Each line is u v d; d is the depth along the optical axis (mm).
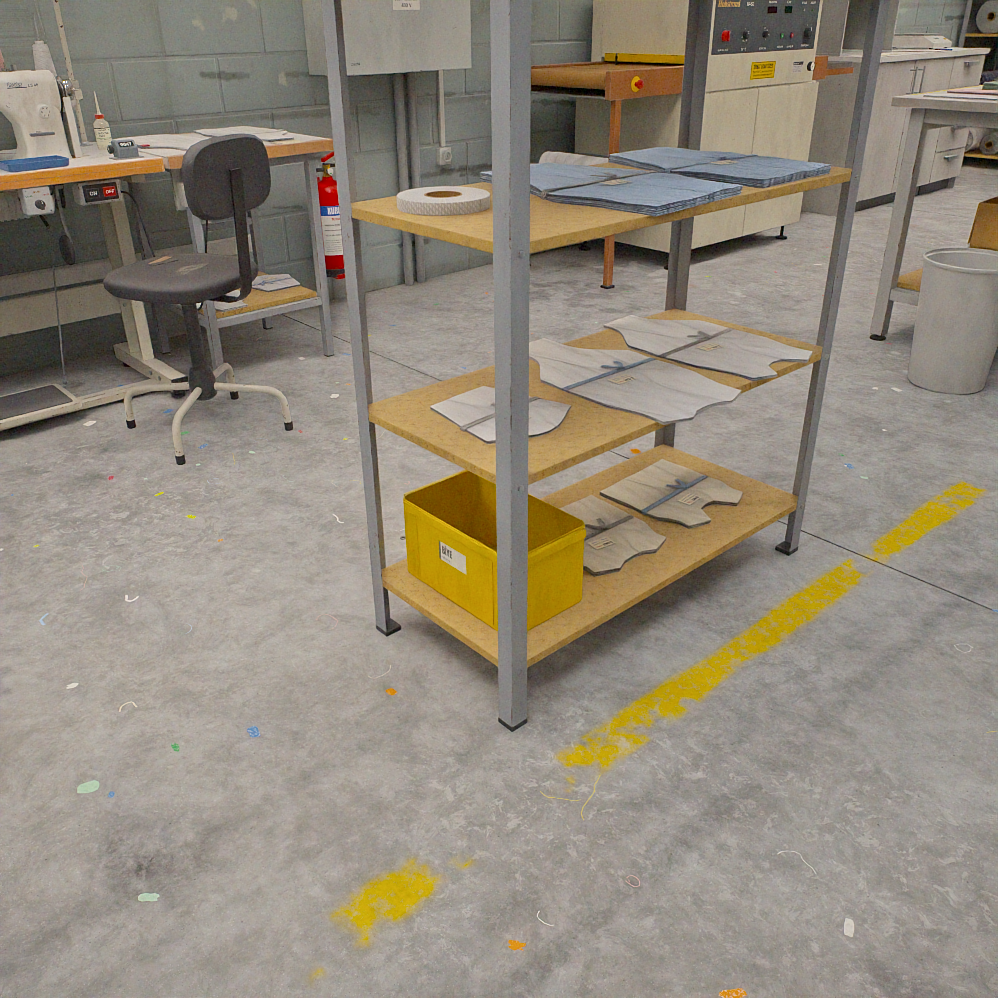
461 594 1716
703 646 1850
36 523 2330
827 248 4868
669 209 1410
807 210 5740
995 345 2968
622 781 1530
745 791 1507
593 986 1210
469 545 1636
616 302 4020
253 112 3570
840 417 2870
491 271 4522
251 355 3454
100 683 1770
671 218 1440
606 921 1295
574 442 1531
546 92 4161
